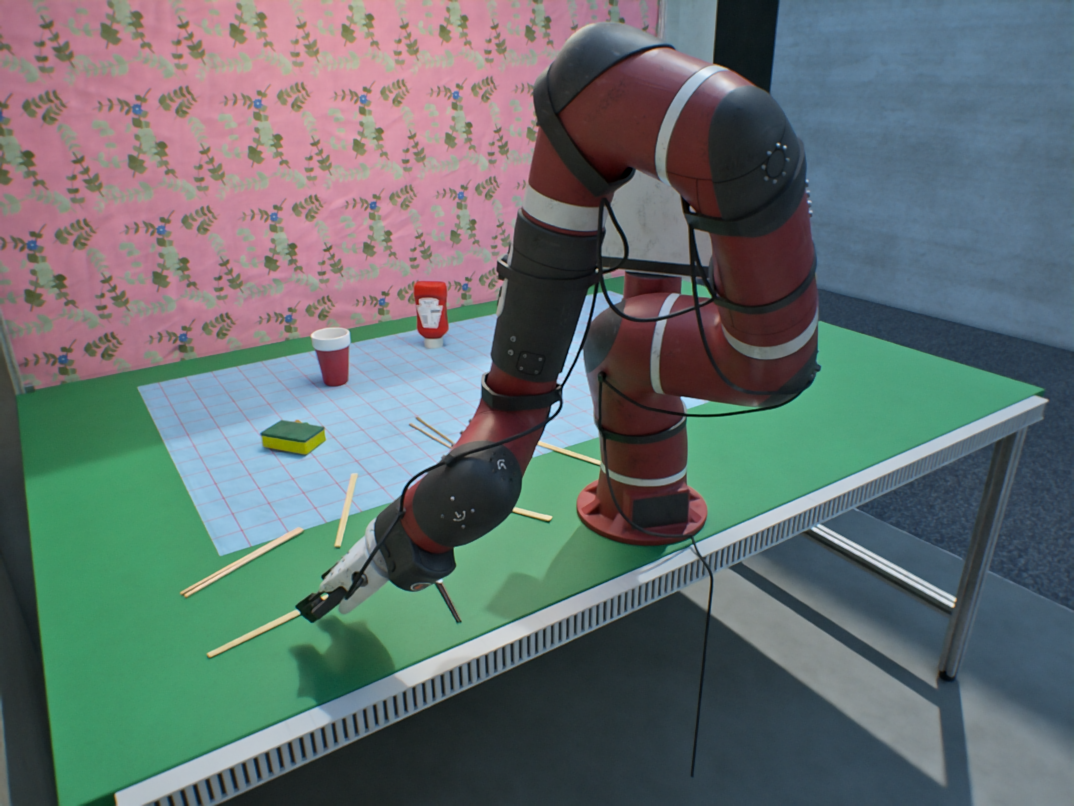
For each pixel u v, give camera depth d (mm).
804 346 869
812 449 1446
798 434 1504
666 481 1171
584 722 1913
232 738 845
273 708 884
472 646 978
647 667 2083
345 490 1333
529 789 1738
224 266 1919
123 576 1118
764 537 1223
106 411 1659
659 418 1132
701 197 651
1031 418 1629
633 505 1166
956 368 1807
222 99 1792
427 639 986
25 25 1552
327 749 883
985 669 2051
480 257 2306
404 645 977
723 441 1482
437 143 2113
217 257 1903
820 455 1424
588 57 670
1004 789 1713
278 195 1932
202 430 1563
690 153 626
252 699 897
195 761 821
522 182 2298
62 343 1782
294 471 1399
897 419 1559
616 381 1062
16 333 1725
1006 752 1804
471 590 1077
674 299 1005
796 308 790
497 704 1972
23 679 1567
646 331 991
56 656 967
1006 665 2063
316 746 872
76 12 1590
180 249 1851
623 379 1045
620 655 2127
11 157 1613
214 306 1939
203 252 1882
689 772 1773
